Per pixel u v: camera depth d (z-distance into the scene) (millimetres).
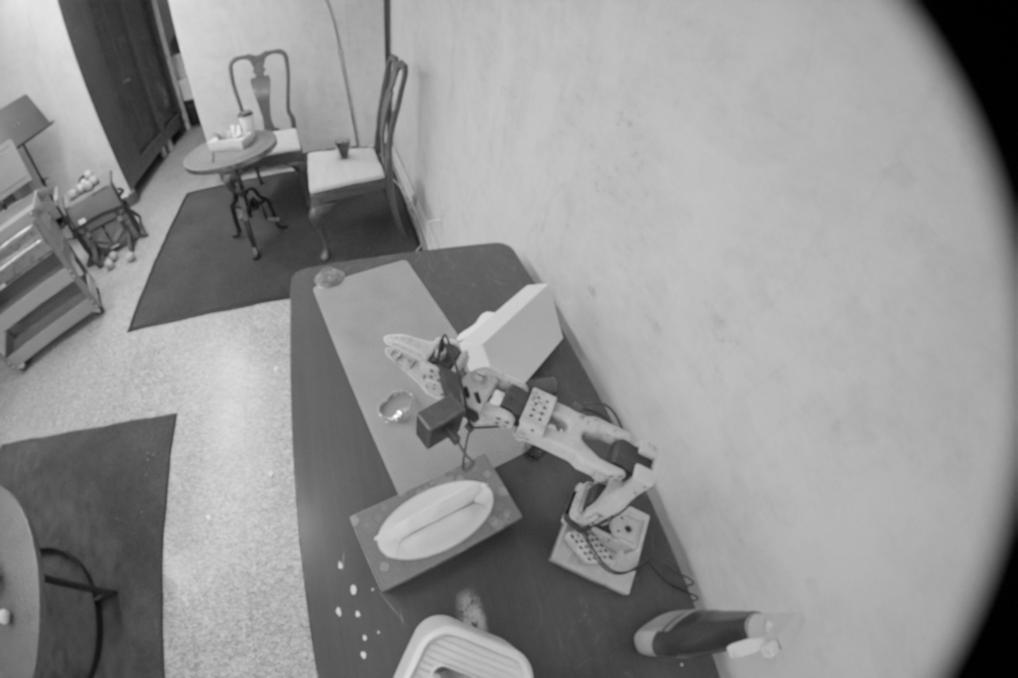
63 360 1606
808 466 324
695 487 529
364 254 2108
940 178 125
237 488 1294
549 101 722
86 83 1701
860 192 214
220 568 1116
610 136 575
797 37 209
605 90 546
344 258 2084
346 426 663
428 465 621
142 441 1368
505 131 966
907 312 191
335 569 518
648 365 617
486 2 837
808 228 287
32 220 1205
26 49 1255
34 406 1422
